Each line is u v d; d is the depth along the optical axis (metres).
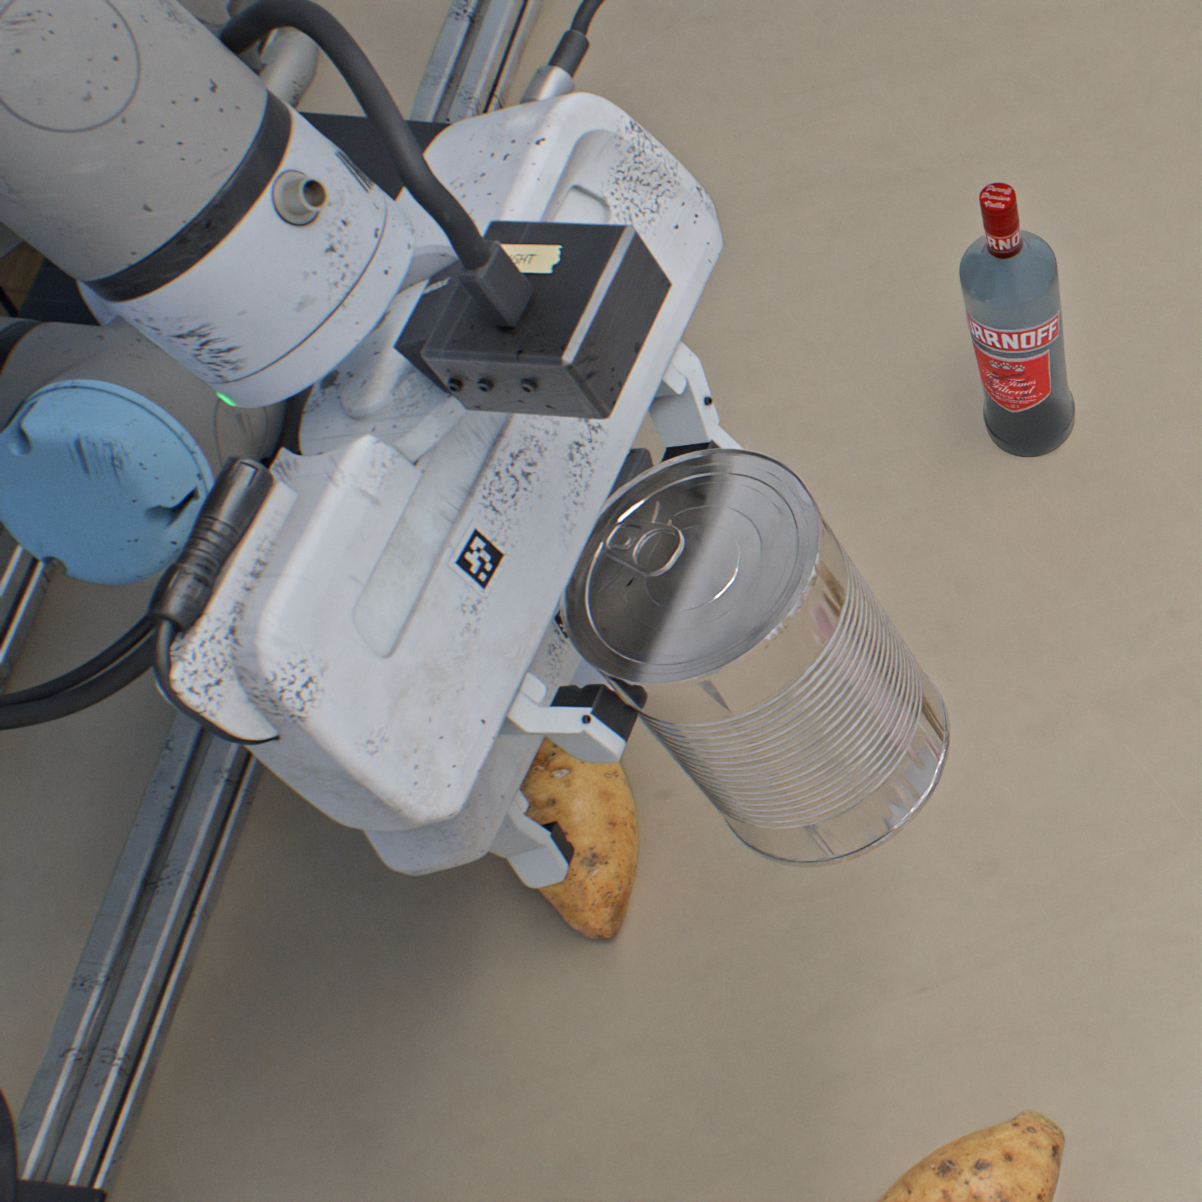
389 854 0.843
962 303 1.113
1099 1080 0.916
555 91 0.663
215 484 0.574
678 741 0.675
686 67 1.195
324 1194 0.902
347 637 0.580
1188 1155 0.900
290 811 0.986
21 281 2.140
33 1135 0.886
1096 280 1.117
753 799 0.698
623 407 0.658
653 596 0.663
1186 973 0.938
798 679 0.662
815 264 1.127
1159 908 0.952
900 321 1.108
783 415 1.083
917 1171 0.859
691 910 0.958
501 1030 0.934
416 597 0.601
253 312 0.561
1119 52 1.191
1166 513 1.049
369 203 0.581
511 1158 0.907
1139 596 1.027
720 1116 0.913
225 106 0.547
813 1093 0.917
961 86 1.183
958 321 1.107
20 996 0.947
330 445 0.611
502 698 0.618
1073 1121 0.908
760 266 1.128
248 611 0.569
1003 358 1.002
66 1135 0.885
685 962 0.946
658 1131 0.911
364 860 0.973
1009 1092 0.915
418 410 0.599
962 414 1.080
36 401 0.734
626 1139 0.910
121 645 0.743
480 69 1.157
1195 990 0.934
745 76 1.191
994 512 1.052
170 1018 0.935
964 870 0.963
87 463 0.724
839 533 1.049
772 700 0.661
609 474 0.653
